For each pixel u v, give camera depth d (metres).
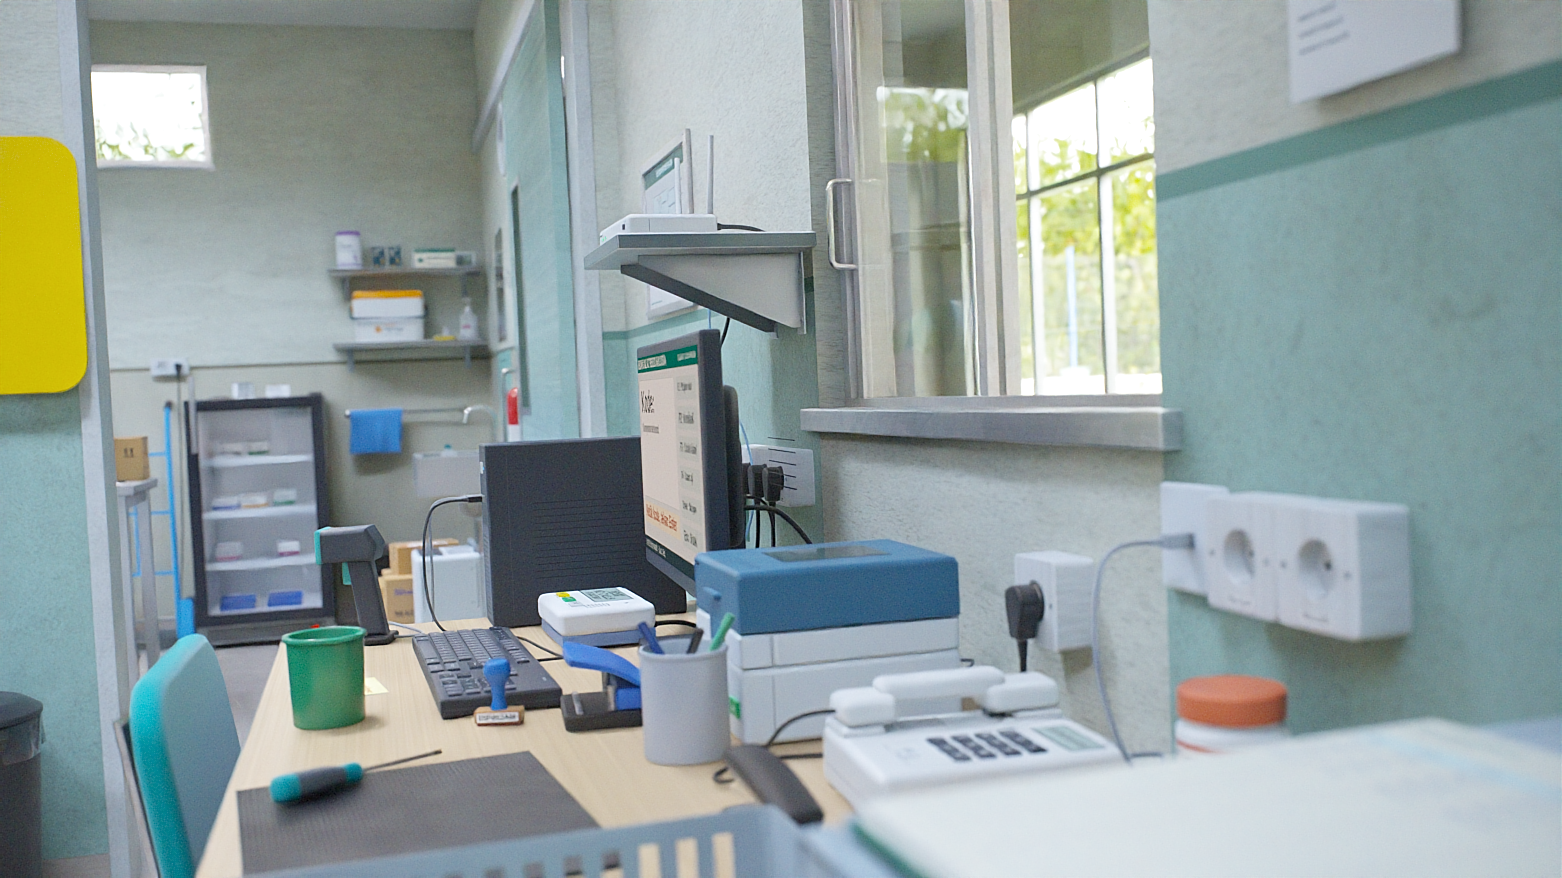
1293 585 0.923
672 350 1.665
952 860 0.495
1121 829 0.520
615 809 1.118
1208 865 0.478
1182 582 1.107
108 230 6.693
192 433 6.205
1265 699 0.919
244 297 6.876
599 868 0.857
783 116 2.092
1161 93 1.114
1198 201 1.073
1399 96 0.860
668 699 1.237
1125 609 1.211
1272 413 0.999
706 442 1.500
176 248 6.781
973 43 1.560
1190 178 1.082
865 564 1.313
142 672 5.874
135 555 6.768
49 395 3.074
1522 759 0.587
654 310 3.029
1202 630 1.099
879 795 1.007
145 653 6.343
